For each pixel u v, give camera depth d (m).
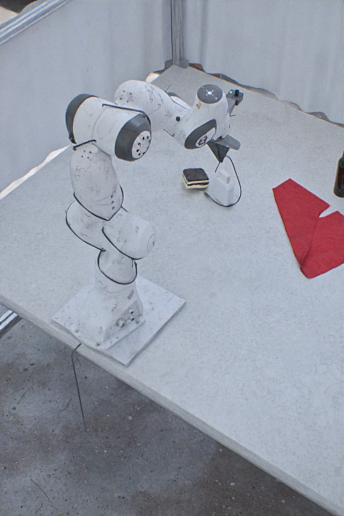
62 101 2.792
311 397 2.164
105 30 2.815
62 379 3.085
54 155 3.998
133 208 2.685
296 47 2.886
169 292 2.408
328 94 2.936
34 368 3.124
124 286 2.224
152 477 2.796
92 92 2.936
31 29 2.542
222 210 2.667
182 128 2.184
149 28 3.066
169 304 2.376
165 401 2.192
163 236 2.592
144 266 2.505
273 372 2.223
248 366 2.239
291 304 2.386
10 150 2.706
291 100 3.055
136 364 2.253
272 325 2.334
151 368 2.243
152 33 3.096
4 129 2.640
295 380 2.203
